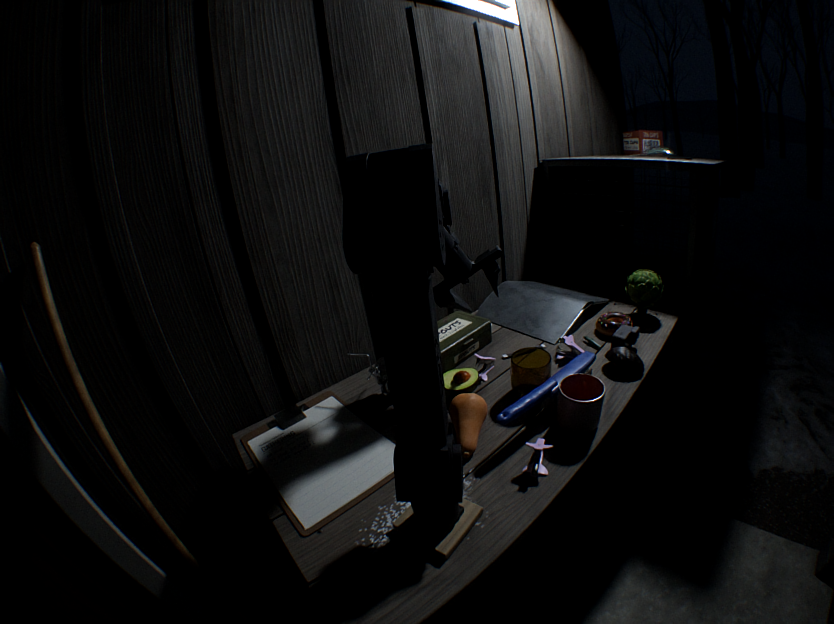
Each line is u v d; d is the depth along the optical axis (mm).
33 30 226
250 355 678
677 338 970
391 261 303
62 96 322
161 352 549
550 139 1189
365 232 297
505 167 1054
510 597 855
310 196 690
